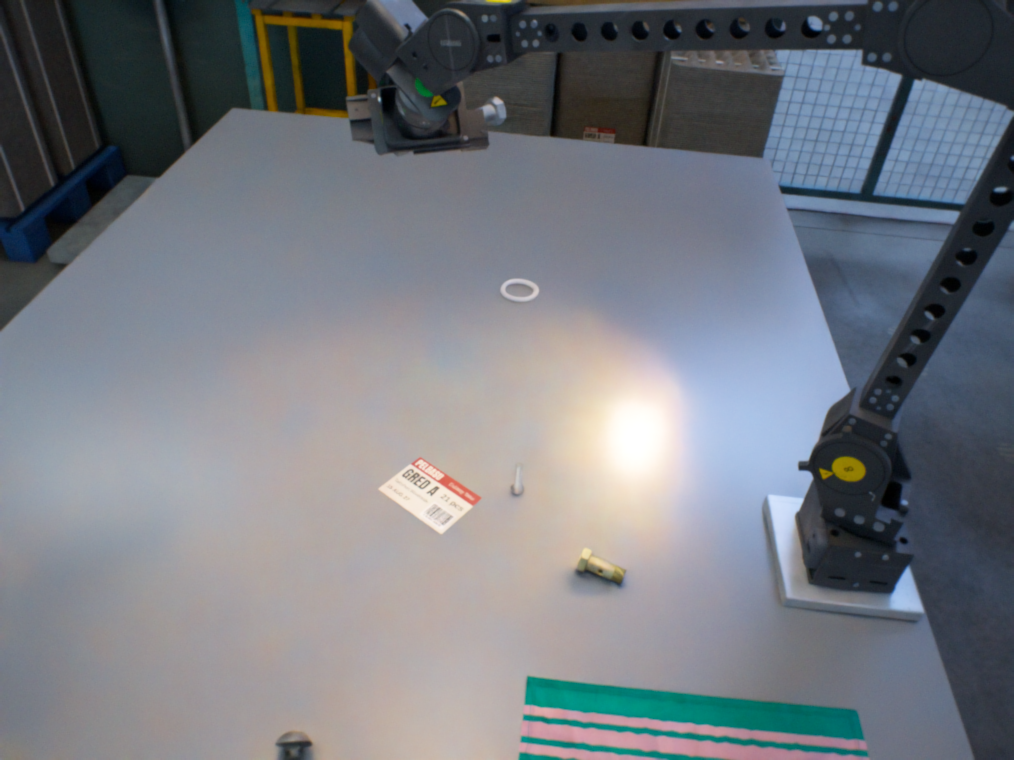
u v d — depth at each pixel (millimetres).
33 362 1048
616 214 1466
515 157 1636
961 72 522
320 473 924
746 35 625
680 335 1179
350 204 1438
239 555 827
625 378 1092
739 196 1555
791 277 1327
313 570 818
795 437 1018
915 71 535
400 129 842
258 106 2693
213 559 821
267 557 827
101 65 2983
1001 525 2040
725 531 890
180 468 917
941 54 522
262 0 2401
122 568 805
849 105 4452
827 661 768
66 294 1173
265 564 820
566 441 989
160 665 726
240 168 1528
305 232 1351
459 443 976
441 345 1127
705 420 1034
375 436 977
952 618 1808
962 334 2719
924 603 1837
